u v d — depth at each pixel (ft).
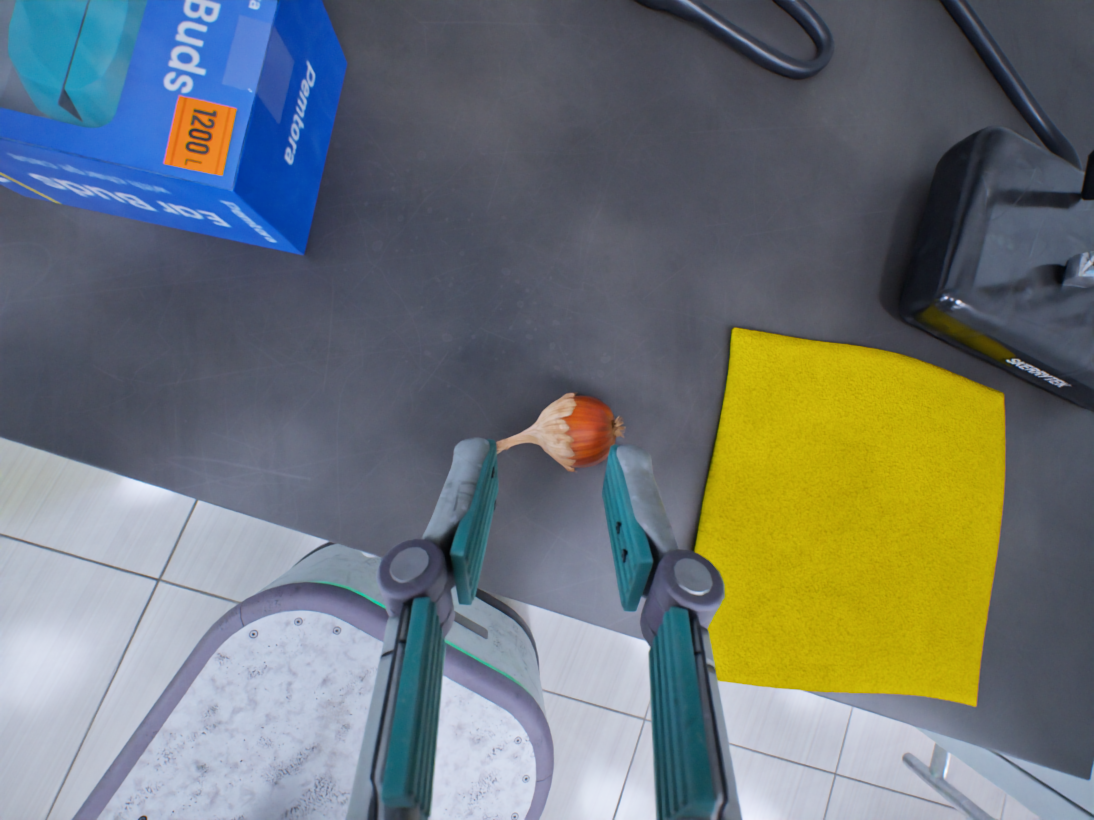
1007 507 0.620
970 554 0.590
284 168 0.406
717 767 0.186
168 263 0.447
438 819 1.319
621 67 0.556
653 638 0.295
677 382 0.541
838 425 0.571
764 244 0.577
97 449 0.425
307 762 1.267
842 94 0.617
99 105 0.353
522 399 0.504
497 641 1.636
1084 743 0.617
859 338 0.594
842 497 0.565
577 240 0.530
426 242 0.497
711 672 0.241
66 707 1.867
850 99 0.619
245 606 1.277
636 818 2.275
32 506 1.893
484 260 0.507
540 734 1.397
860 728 2.544
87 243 0.436
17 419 0.415
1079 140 0.695
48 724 1.851
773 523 0.544
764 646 0.527
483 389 0.497
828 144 0.606
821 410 0.567
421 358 0.487
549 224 0.525
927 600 0.576
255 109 0.352
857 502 0.569
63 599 1.890
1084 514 0.645
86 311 0.431
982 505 0.599
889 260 0.612
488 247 0.509
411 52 0.508
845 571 0.559
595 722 2.269
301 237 0.459
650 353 0.537
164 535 1.975
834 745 2.507
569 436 0.424
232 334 0.454
